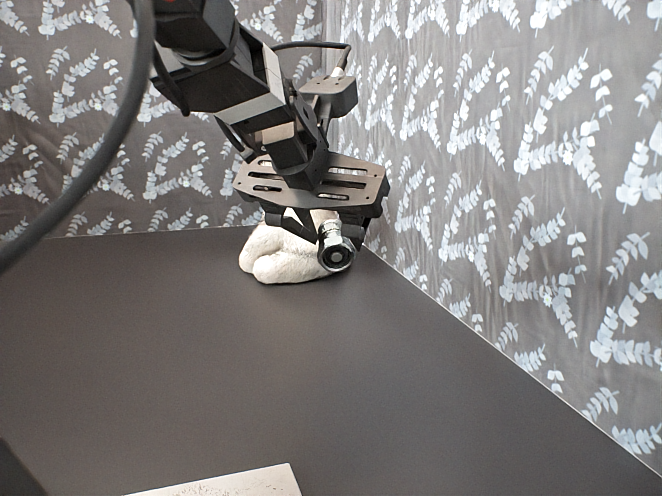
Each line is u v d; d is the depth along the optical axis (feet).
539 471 1.627
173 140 3.725
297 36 3.787
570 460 1.676
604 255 1.757
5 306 2.632
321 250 1.949
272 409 1.891
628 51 1.616
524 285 2.140
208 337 2.378
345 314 2.628
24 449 1.671
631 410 1.703
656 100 1.542
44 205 3.591
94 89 3.494
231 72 1.227
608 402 1.787
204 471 1.597
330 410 1.893
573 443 1.753
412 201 2.965
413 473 1.608
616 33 1.651
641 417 1.670
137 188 3.739
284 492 1.485
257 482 1.518
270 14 3.694
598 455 1.701
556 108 1.907
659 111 1.536
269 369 2.139
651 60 1.547
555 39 1.888
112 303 2.690
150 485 1.540
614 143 1.688
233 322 2.521
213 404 1.912
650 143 1.570
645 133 1.583
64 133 3.510
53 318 2.521
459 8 2.414
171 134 3.711
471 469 1.629
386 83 3.158
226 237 3.751
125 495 1.462
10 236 3.579
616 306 1.727
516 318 2.202
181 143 3.747
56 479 1.554
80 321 2.497
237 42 1.254
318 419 1.843
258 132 1.653
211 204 3.924
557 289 1.970
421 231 2.895
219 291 2.860
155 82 1.232
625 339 1.704
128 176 3.700
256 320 2.546
